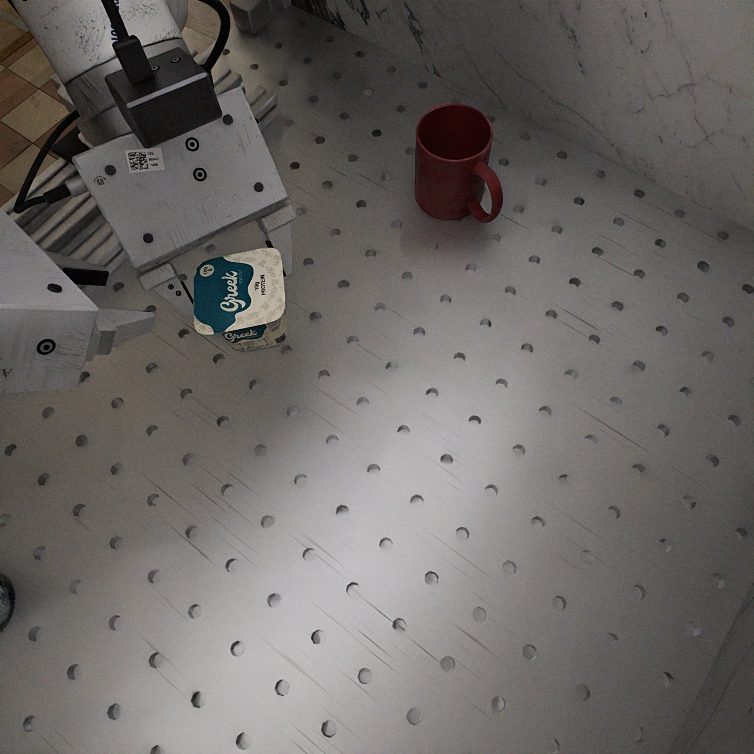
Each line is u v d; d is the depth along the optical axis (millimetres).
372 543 597
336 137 804
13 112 1837
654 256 715
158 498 634
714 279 700
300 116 821
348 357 677
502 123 803
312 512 611
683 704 533
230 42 882
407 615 570
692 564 579
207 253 738
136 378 676
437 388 659
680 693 537
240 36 886
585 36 668
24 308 272
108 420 657
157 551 601
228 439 644
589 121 747
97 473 634
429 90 831
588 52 680
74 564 599
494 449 630
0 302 265
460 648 557
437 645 559
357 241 738
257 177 416
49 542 608
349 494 617
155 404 663
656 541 588
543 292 701
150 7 361
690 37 603
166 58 317
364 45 870
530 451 628
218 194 409
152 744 536
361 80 843
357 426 645
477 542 594
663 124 690
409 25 804
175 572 592
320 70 853
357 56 872
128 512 617
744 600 564
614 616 563
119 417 658
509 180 766
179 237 407
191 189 402
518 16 699
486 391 655
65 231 722
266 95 796
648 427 633
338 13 866
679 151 704
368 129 807
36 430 656
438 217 742
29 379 293
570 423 638
